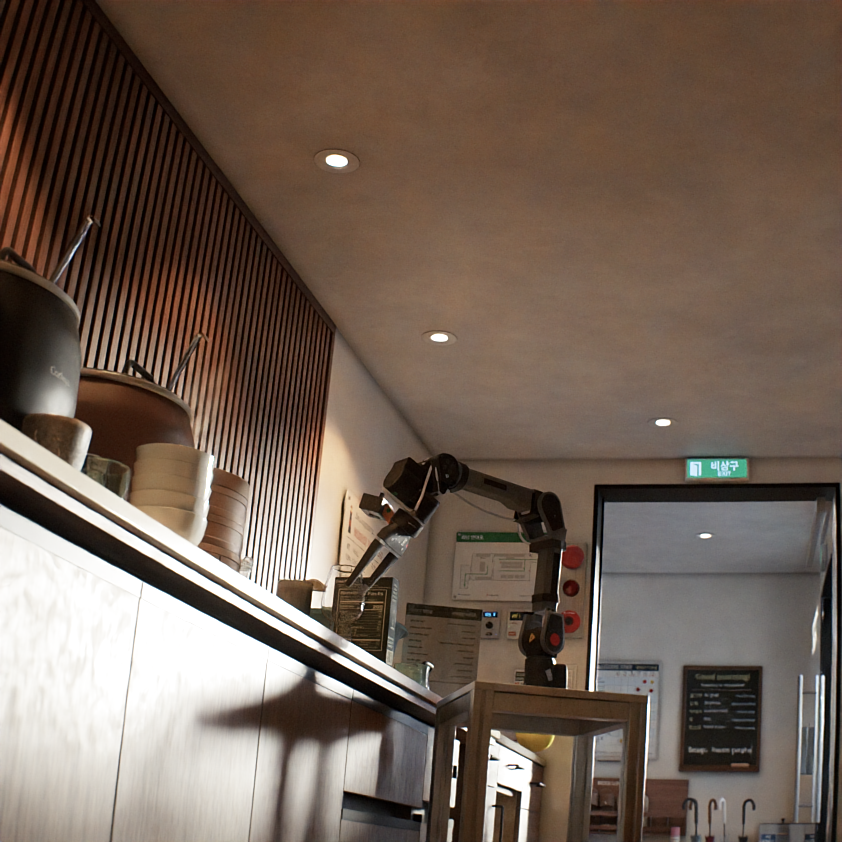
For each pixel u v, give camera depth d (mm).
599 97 2864
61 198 2545
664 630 7980
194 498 1722
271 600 1913
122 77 2795
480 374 4547
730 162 3070
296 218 3546
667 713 7786
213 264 3282
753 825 7394
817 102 2780
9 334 1561
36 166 2435
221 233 3332
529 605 5201
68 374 1653
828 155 2986
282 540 3753
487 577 5274
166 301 3012
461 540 5359
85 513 1398
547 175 3218
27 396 1571
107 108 2717
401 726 2692
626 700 2427
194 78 2915
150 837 1546
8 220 2340
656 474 5263
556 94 2870
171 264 3046
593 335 4144
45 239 2474
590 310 3964
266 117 3059
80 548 1518
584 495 5310
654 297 3836
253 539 3541
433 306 4033
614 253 3589
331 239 3652
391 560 2551
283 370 3769
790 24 2524
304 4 2622
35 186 2433
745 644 7814
